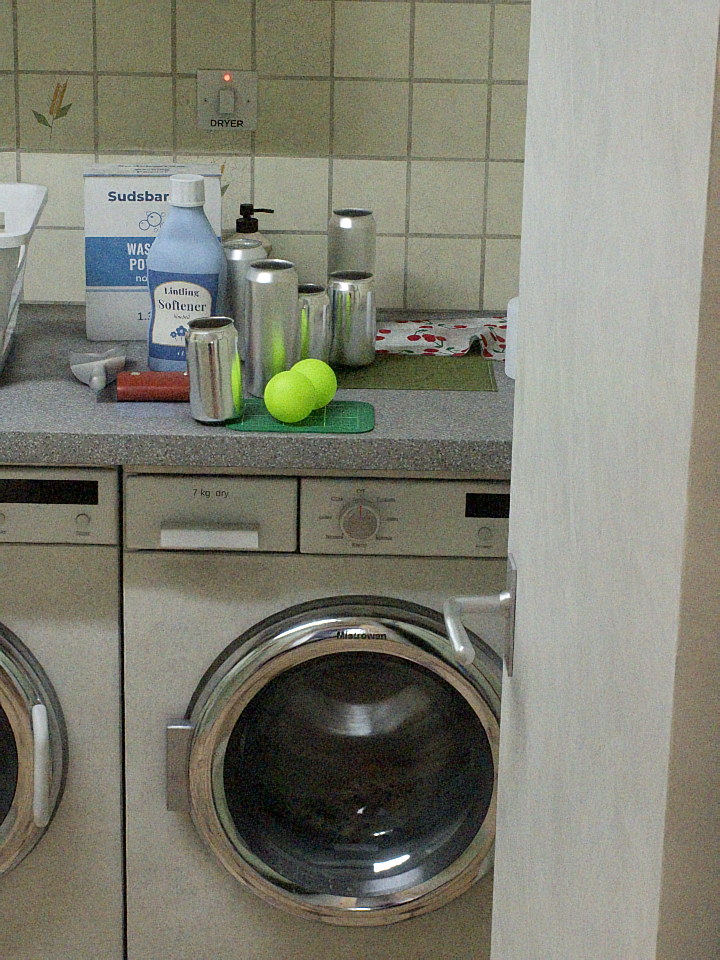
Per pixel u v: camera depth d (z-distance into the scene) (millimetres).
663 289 1312
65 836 3136
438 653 2983
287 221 3422
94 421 2915
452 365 3187
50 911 3171
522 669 2005
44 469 2975
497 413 2984
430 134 3383
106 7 3326
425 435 2890
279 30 3336
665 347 1304
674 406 1274
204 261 3061
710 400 1219
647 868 1349
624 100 1461
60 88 3361
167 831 3112
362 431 2892
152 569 2997
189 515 2970
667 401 1296
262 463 2884
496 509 2968
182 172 3232
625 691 1437
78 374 3054
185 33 3338
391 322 3395
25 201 3222
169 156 3392
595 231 1585
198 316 3086
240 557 2992
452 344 3283
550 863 1800
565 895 1710
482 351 3223
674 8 1284
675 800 1290
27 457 2881
